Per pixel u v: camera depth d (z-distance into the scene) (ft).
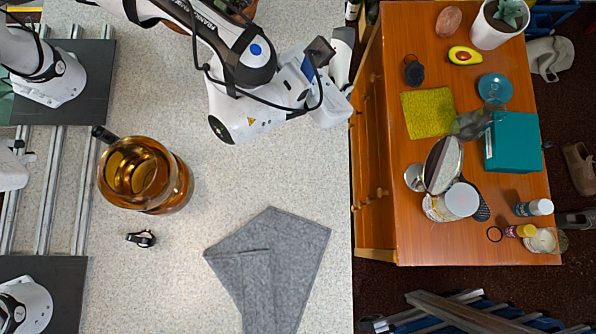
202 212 3.627
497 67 3.809
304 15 4.127
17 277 3.366
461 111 3.698
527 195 3.511
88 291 3.456
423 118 3.657
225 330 3.386
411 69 3.607
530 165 3.331
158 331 3.381
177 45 4.034
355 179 5.824
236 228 3.594
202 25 1.922
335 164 3.744
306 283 3.470
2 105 5.880
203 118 3.847
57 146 3.667
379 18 4.143
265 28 4.088
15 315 2.909
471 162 3.580
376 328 5.120
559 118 6.466
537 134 3.398
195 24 1.889
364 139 5.086
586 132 6.411
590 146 6.354
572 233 6.020
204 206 3.641
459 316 3.905
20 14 6.867
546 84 6.610
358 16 6.832
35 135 3.795
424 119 3.655
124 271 3.498
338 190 3.684
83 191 3.574
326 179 3.709
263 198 3.662
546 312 3.680
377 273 5.861
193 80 3.942
